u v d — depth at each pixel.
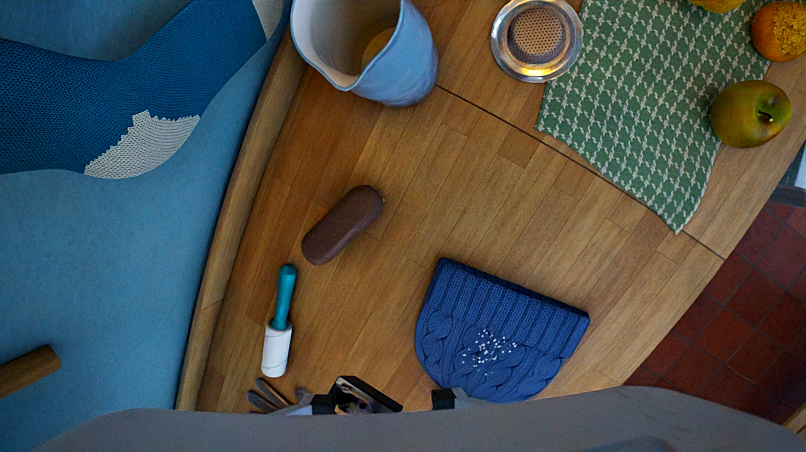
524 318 0.414
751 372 1.130
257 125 0.432
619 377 0.429
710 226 0.358
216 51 0.257
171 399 0.626
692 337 1.181
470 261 0.453
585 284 0.418
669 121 0.348
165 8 0.251
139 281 0.398
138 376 0.485
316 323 0.545
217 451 0.075
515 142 0.405
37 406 0.309
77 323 0.327
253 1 0.260
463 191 0.436
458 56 0.400
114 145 0.218
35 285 0.259
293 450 0.078
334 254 0.463
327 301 0.530
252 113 0.443
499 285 0.419
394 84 0.318
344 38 0.362
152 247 0.394
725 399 1.182
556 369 0.430
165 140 0.261
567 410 0.093
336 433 0.088
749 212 0.340
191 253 0.477
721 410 0.066
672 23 0.322
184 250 0.458
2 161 0.150
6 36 0.157
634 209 0.382
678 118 0.344
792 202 0.637
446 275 0.436
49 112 0.164
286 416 0.100
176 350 0.562
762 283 1.060
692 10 0.312
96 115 0.194
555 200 0.407
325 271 0.518
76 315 0.321
